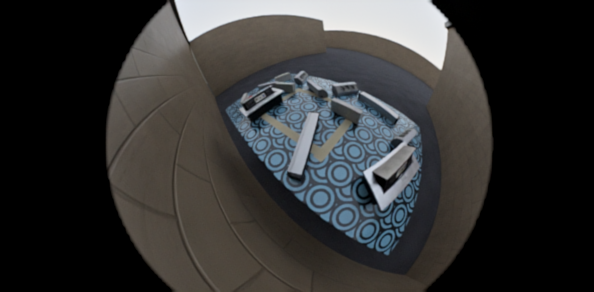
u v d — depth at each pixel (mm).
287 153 385
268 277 86
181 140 237
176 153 174
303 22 3808
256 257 153
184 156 219
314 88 553
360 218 214
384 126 388
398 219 158
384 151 320
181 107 311
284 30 3780
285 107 555
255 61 4391
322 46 6742
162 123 116
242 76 4478
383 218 186
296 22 3592
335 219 231
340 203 257
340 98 546
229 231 185
